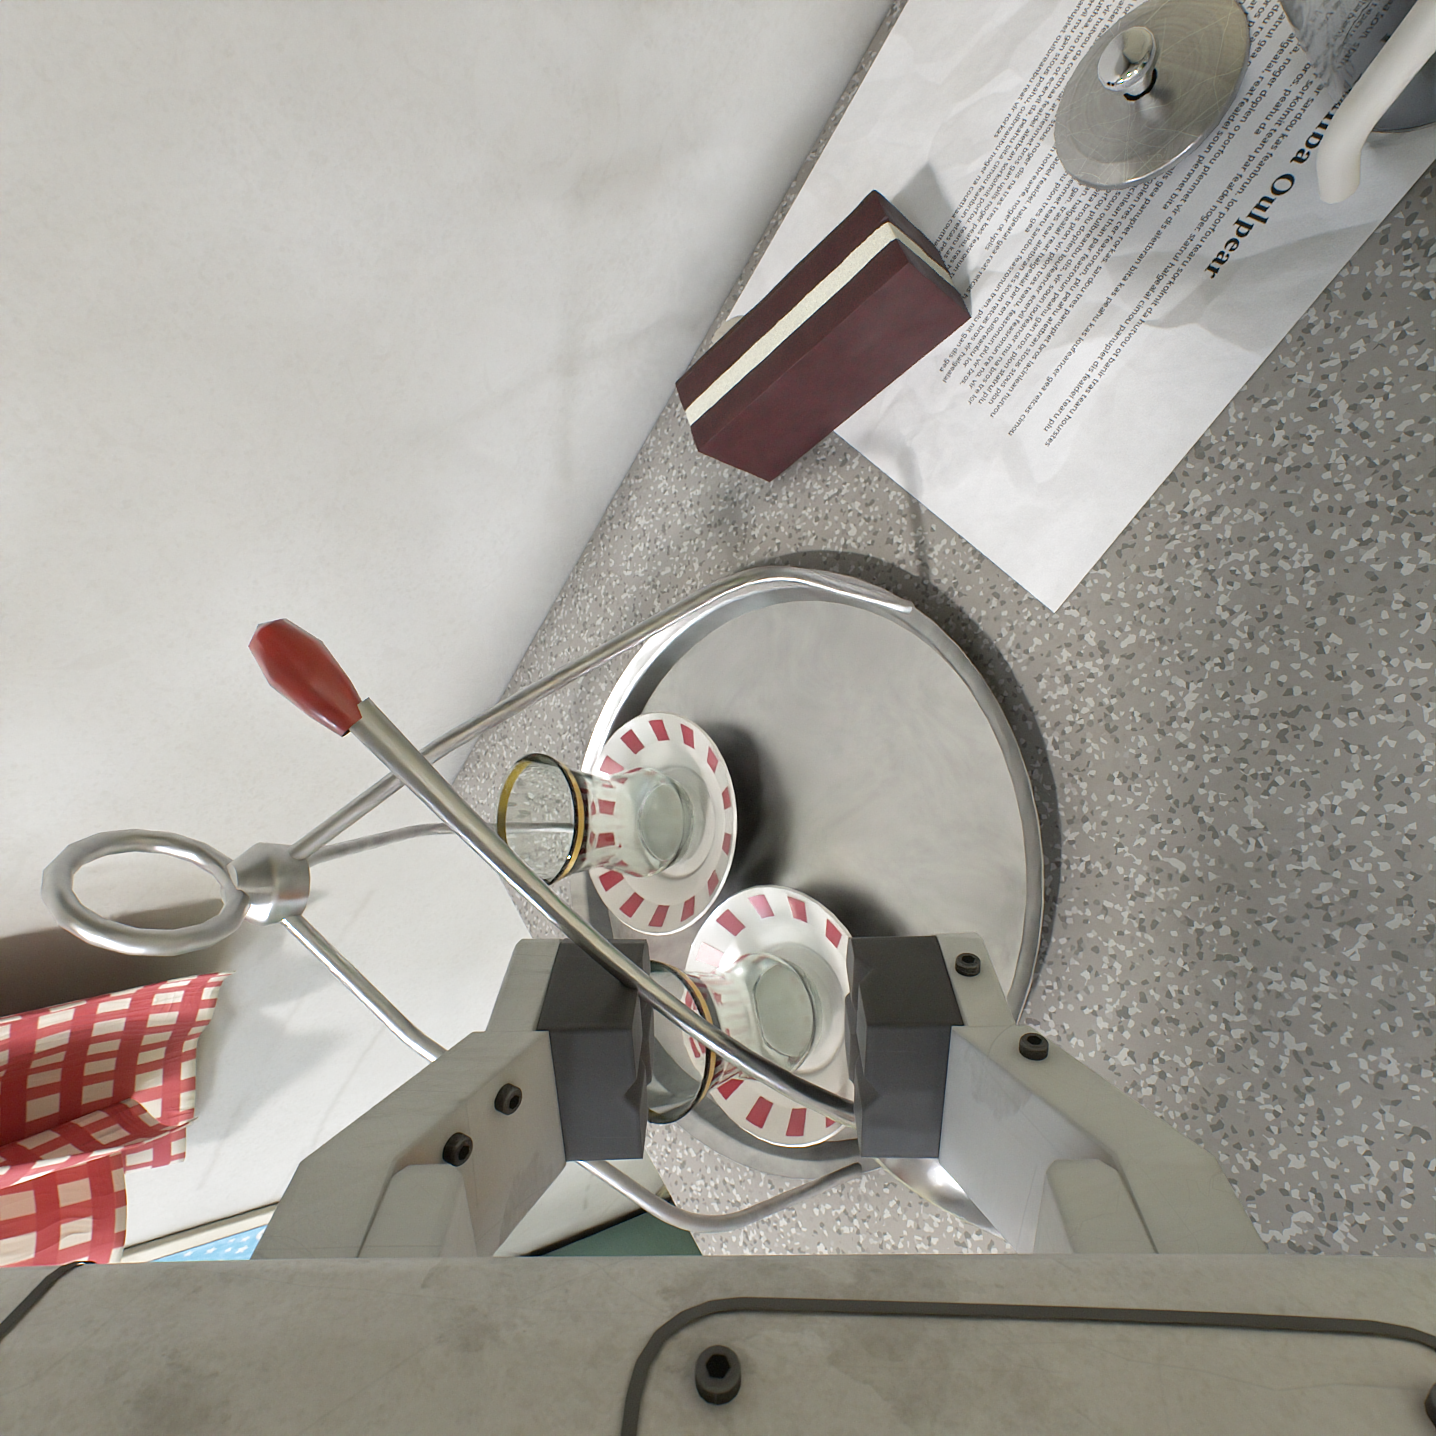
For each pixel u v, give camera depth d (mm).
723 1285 58
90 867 523
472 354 444
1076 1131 78
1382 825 290
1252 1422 50
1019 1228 88
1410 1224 279
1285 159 321
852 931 412
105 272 347
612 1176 301
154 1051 606
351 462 447
